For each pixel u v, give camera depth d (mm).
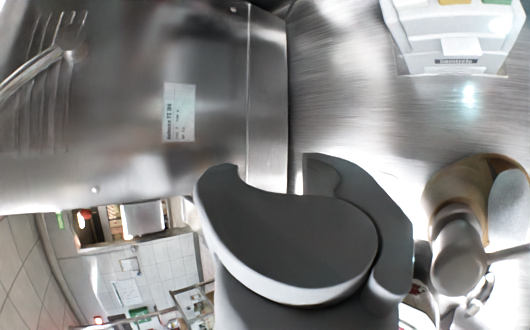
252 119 282
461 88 127
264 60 284
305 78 308
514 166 64
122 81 167
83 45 114
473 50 64
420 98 172
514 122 75
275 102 307
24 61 83
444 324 112
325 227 57
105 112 161
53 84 115
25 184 105
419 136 180
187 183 231
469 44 65
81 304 1869
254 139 289
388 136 213
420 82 168
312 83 298
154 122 197
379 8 183
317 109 297
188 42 206
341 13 232
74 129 141
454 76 131
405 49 122
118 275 2374
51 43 101
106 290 2211
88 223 5723
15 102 86
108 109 162
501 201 54
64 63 119
